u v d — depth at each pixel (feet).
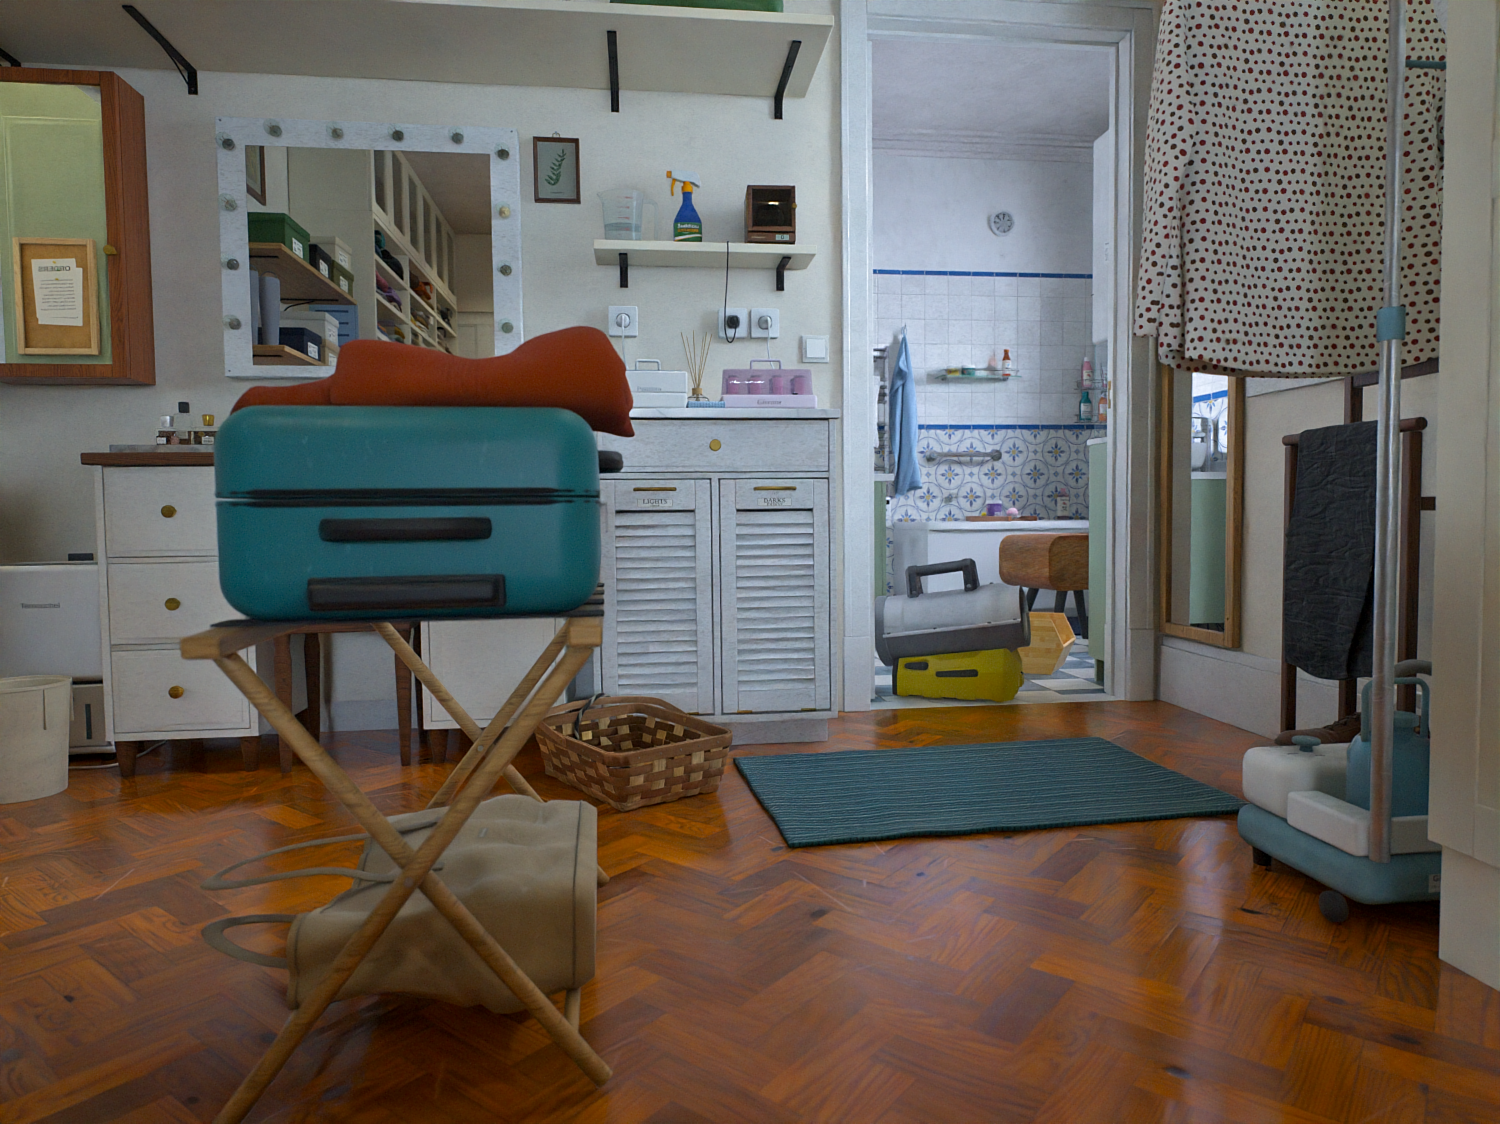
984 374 19.381
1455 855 4.069
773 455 7.938
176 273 8.536
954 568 10.077
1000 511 18.495
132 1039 3.626
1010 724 8.818
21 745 6.687
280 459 3.030
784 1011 3.778
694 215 8.777
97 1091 3.298
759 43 8.084
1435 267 4.807
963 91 16.901
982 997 3.870
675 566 7.880
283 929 4.584
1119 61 9.762
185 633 7.294
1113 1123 3.066
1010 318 19.395
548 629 7.646
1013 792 6.620
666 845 5.691
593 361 3.373
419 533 3.005
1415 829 4.509
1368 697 4.725
